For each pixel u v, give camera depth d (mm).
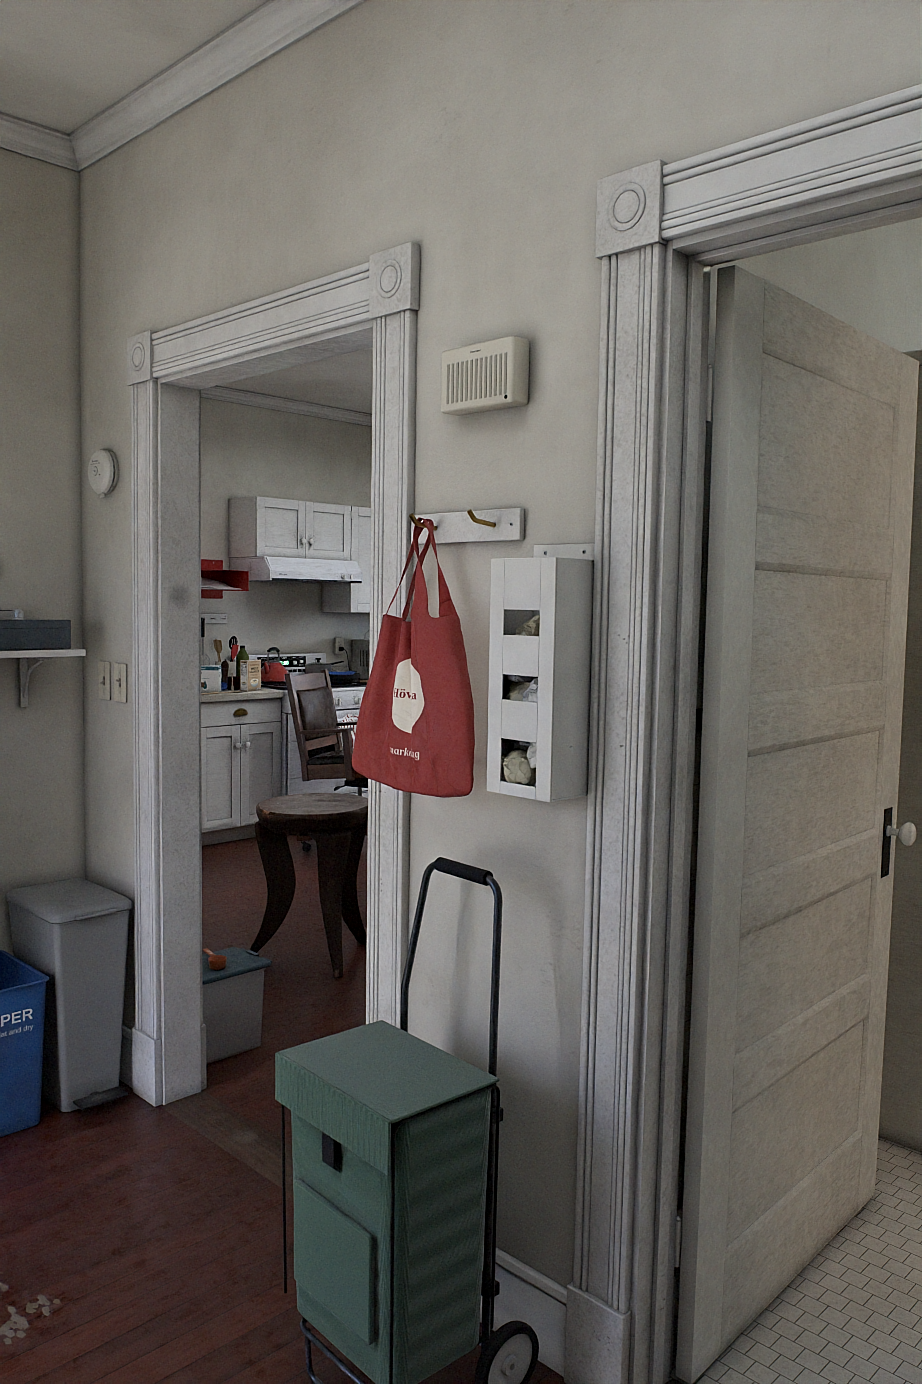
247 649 7039
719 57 1651
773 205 1581
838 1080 2401
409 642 2103
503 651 1872
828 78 1529
